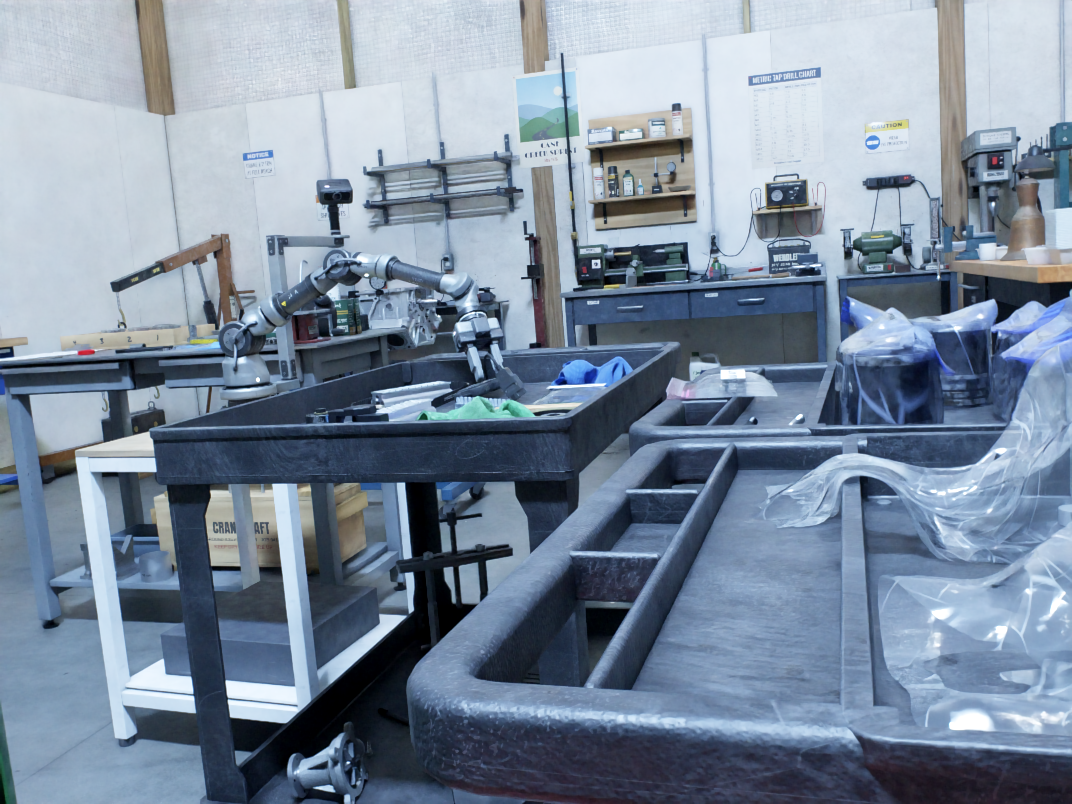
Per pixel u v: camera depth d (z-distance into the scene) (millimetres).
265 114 6818
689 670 515
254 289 7045
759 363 6115
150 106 7065
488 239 6494
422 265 6653
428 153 6524
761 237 6000
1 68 5782
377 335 2989
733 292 5429
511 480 1277
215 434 1391
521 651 543
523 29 6225
